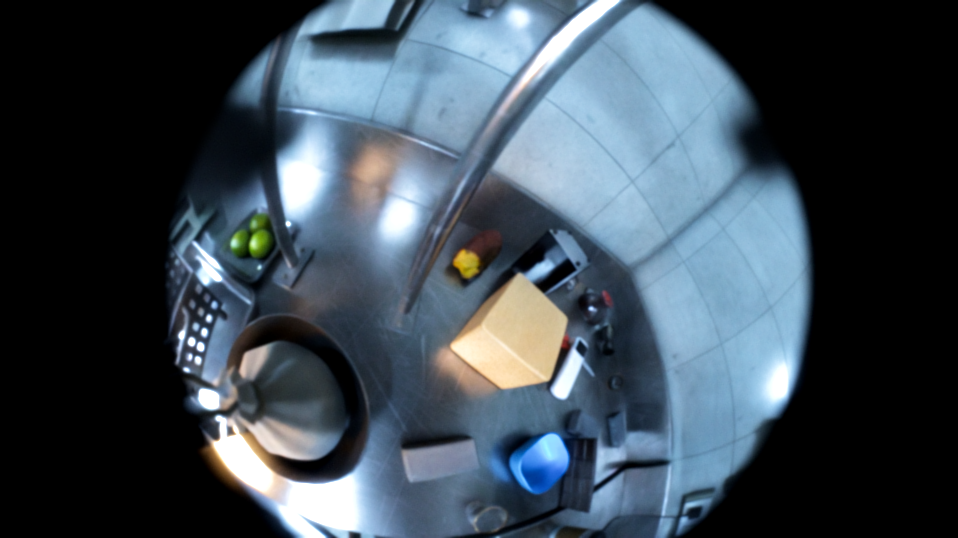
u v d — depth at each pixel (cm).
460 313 33.6
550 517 15.5
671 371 35.5
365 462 13.2
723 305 26.1
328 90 17.9
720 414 14.6
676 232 44.9
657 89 15.6
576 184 39.7
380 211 35.8
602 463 27.5
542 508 16.8
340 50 10.4
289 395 7.3
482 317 24.6
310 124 21.5
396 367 23.2
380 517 8.1
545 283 39.8
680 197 35.0
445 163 35.0
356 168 33.8
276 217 12.6
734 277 23.8
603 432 33.4
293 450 5.1
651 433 29.4
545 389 33.4
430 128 30.9
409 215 39.5
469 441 19.8
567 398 34.6
